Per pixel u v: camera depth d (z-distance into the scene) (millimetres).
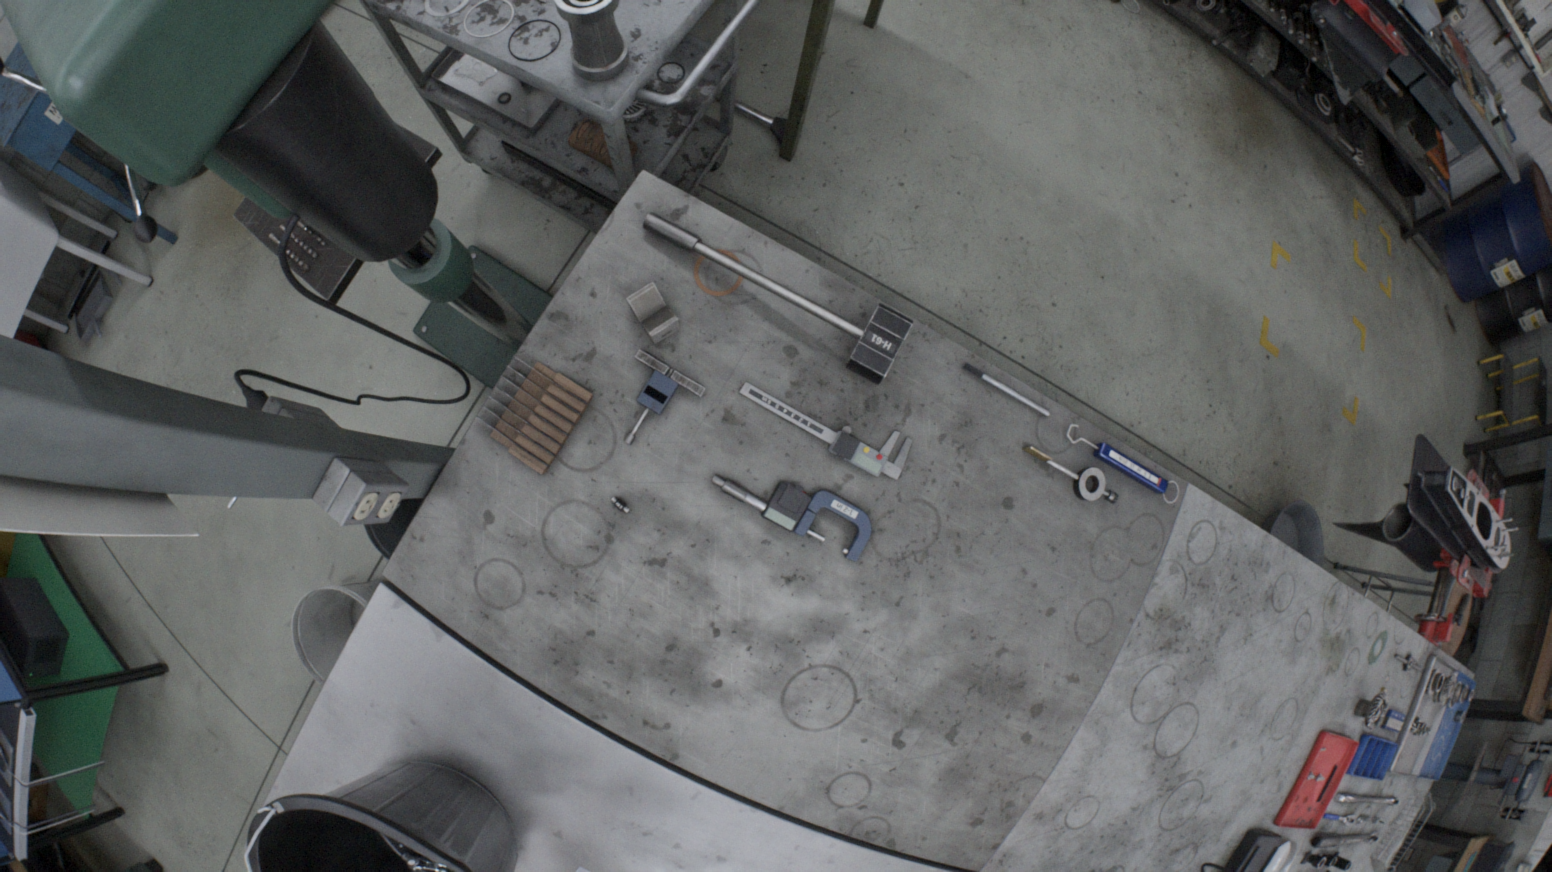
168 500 322
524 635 710
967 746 658
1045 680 685
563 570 740
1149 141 2005
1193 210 1920
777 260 873
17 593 1013
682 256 873
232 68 280
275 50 305
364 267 1806
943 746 660
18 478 189
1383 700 529
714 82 1432
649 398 796
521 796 630
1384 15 1137
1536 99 1021
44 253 1226
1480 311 1774
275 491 446
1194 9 2140
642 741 667
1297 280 1841
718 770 654
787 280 865
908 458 790
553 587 732
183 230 1842
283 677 1382
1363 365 1724
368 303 1770
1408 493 686
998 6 2176
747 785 647
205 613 1420
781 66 2045
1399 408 1654
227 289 1774
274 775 1254
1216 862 517
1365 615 653
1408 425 1625
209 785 1191
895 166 1933
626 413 806
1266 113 2099
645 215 892
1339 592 680
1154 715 650
